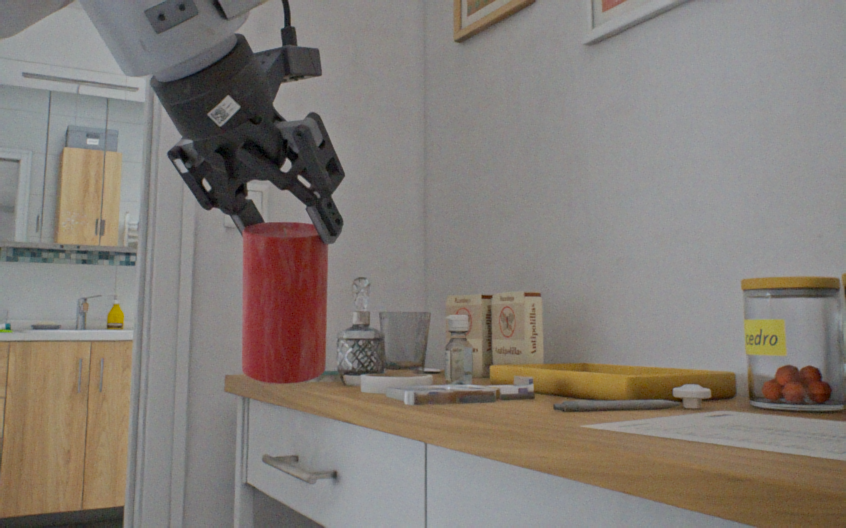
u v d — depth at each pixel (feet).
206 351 4.701
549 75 4.398
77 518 11.973
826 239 2.909
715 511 1.524
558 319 4.187
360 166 5.327
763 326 2.635
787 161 3.072
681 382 2.883
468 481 2.397
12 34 1.212
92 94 12.850
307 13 5.289
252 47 5.078
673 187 3.563
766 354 2.618
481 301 4.262
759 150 3.185
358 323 3.690
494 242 4.746
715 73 3.403
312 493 3.418
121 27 1.689
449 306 4.474
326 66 5.304
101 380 10.814
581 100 4.150
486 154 4.887
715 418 2.352
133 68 1.753
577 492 1.978
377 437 2.931
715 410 2.597
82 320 11.986
